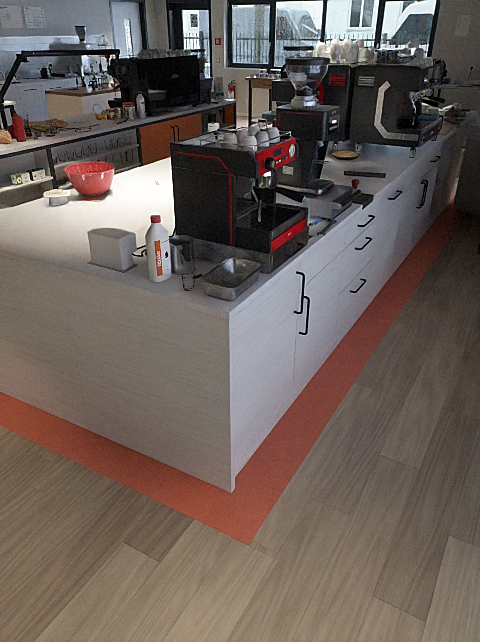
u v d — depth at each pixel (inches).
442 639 70.32
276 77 352.28
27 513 88.02
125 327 86.35
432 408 111.47
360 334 137.88
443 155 205.17
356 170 144.19
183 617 72.68
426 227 203.84
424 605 74.24
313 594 75.50
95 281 85.07
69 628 71.57
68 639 70.34
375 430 105.44
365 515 87.39
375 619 72.48
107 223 106.63
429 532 84.60
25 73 366.84
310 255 97.13
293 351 102.01
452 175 219.34
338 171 143.36
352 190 114.50
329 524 85.82
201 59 254.06
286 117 104.93
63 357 98.92
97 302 87.14
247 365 84.38
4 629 71.61
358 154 157.00
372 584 76.86
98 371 95.34
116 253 84.98
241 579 77.47
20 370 108.57
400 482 93.62
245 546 82.25
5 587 76.76
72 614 73.20
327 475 95.00
